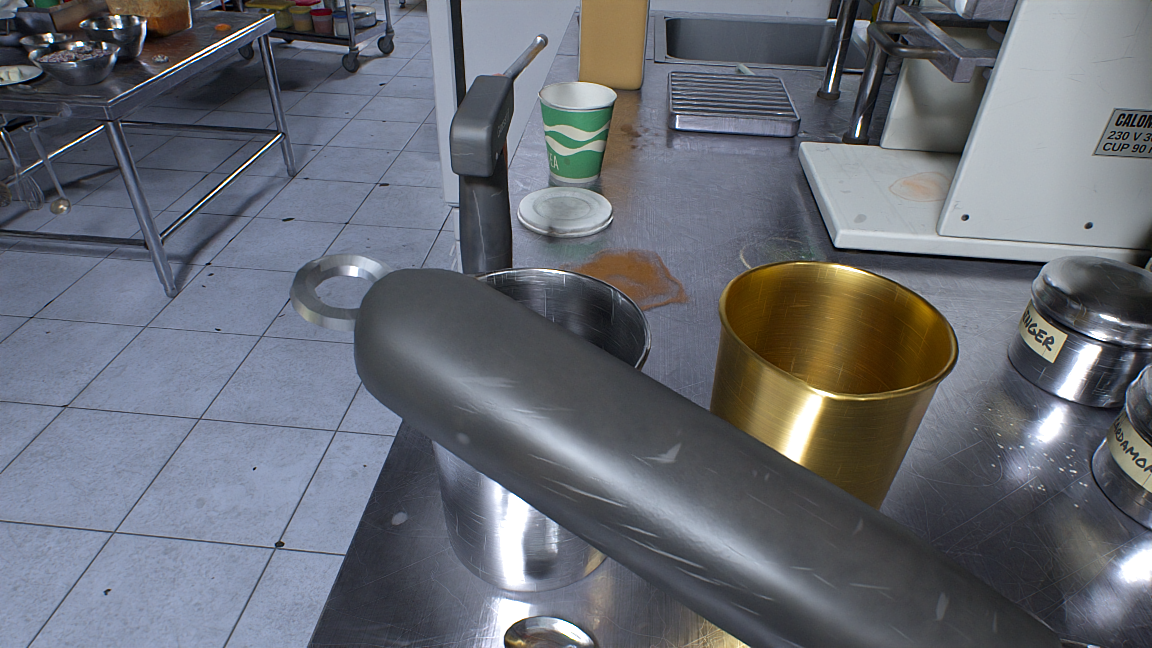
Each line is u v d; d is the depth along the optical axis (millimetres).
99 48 1916
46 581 1353
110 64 1842
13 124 3183
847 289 357
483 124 406
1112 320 426
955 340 304
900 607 92
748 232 643
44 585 1346
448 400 108
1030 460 423
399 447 417
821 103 935
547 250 607
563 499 103
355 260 133
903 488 402
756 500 99
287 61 4053
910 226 604
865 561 95
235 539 1441
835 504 101
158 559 1398
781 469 104
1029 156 545
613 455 102
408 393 110
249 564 1395
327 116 3370
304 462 1613
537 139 808
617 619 333
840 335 370
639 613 335
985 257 597
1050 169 549
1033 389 476
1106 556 369
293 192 2712
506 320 115
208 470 1586
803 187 723
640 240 625
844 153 730
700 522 97
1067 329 447
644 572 102
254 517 1486
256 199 2657
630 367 117
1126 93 513
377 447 1656
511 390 106
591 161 705
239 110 3402
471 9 1436
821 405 283
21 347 1916
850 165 706
